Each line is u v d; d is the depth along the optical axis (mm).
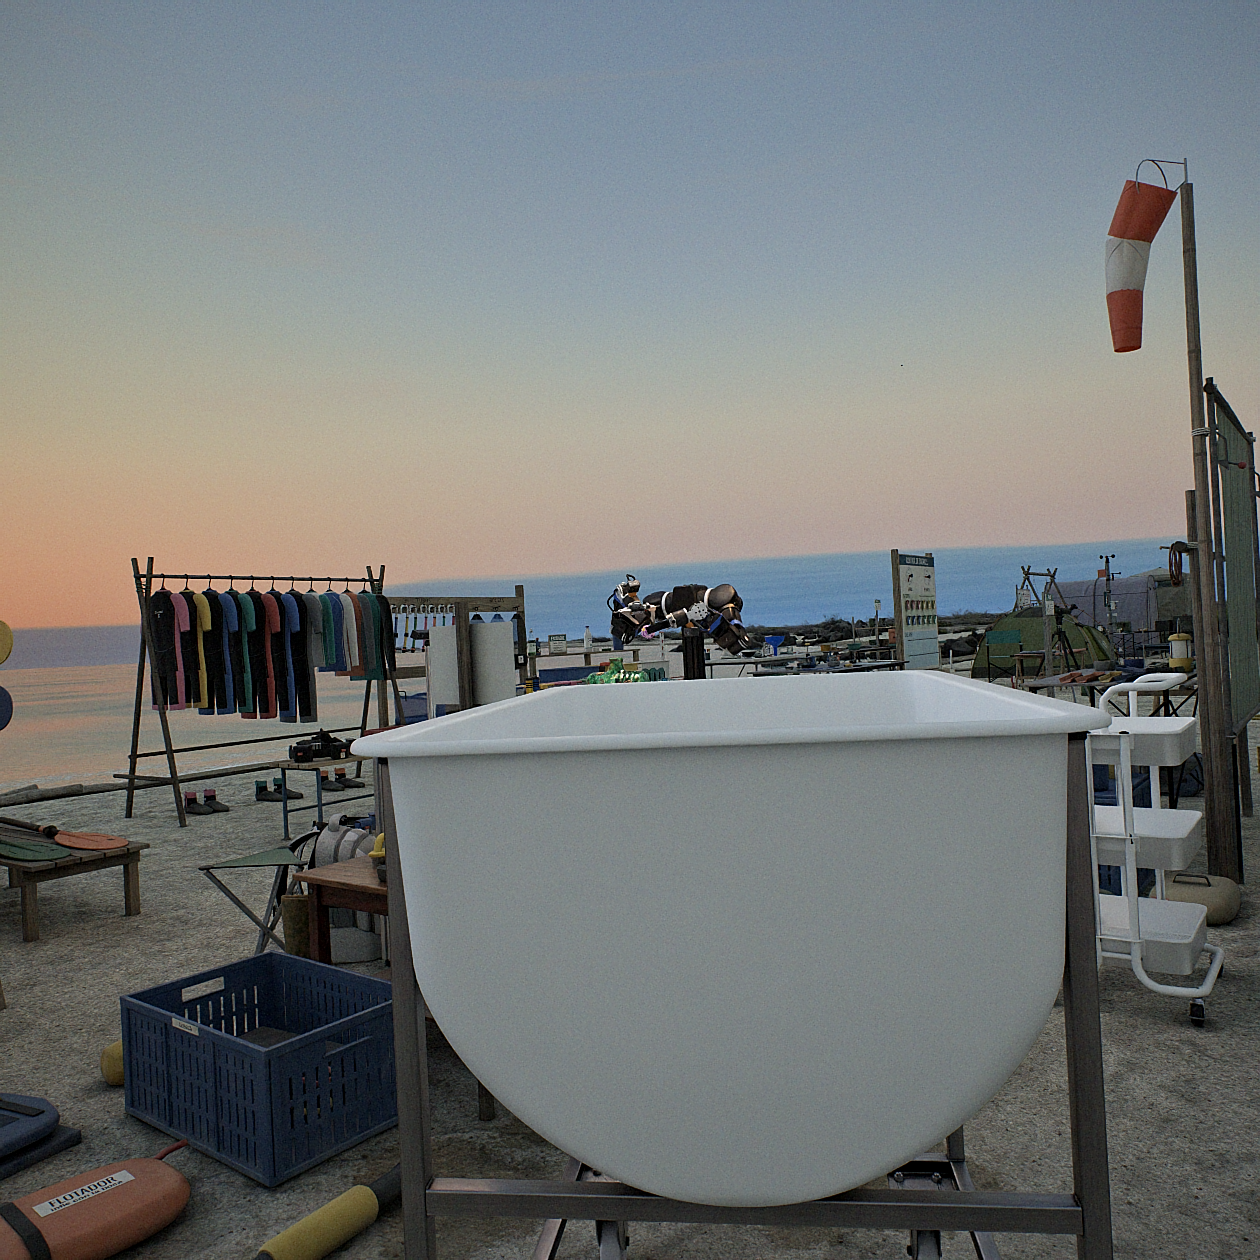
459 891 908
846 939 867
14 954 3743
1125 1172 1907
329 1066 2267
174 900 4459
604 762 874
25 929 3903
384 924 3382
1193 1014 2546
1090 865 906
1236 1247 1667
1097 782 3713
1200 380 3735
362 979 2416
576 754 876
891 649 15873
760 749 854
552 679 9966
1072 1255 1668
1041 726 808
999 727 812
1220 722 3718
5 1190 2048
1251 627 4746
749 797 861
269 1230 1860
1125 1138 2031
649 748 853
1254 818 5025
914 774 840
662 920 886
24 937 3910
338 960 3432
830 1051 882
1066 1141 2031
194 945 3741
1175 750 2608
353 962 3438
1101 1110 904
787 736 835
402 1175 995
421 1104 994
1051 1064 2383
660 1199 959
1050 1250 1684
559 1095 922
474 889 906
